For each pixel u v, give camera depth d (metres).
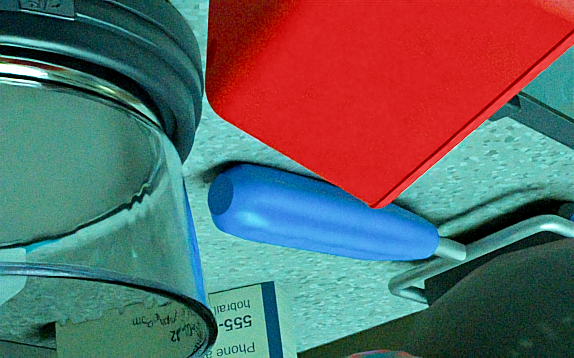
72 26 0.288
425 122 0.223
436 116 0.221
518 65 0.204
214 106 0.238
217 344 0.521
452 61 0.208
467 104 0.216
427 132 0.225
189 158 0.405
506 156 0.436
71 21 0.288
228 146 0.401
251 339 0.518
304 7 0.207
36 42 0.282
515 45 0.200
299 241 0.426
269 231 0.412
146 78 0.303
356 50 0.212
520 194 0.470
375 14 0.203
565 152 0.439
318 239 0.425
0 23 0.279
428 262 0.489
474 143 0.423
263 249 0.489
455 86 0.213
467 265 0.494
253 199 0.404
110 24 0.293
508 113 0.361
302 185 0.423
